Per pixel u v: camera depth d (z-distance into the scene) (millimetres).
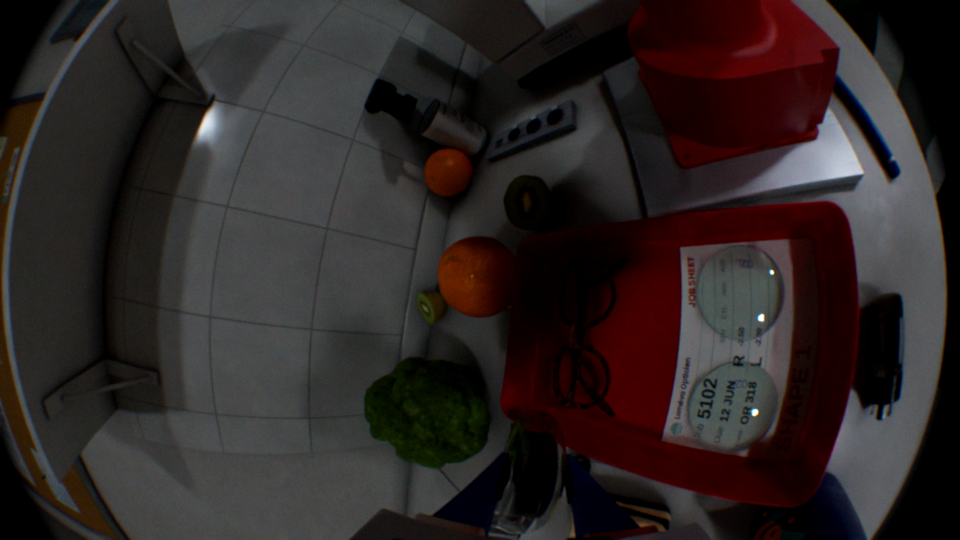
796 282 61
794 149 52
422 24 348
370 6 272
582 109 220
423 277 395
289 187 261
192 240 181
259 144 224
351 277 327
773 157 68
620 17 132
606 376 150
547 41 195
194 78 132
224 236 211
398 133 354
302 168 268
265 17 167
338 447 309
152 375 131
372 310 350
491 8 164
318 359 297
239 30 149
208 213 193
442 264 208
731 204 104
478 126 337
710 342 106
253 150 221
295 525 239
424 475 354
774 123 53
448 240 407
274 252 256
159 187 139
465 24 190
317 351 297
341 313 319
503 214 306
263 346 248
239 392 220
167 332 157
